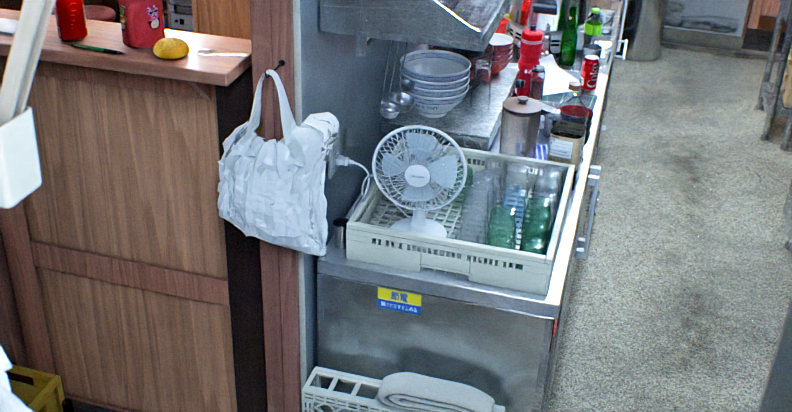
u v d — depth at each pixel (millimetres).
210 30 3129
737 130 4943
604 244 3908
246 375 2517
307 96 2057
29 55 1032
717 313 3503
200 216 2314
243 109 2117
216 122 2167
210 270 2389
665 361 3248
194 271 2406
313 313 2378
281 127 2055
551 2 3426
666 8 5680
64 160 2353
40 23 1030
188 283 2418
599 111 3126
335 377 2371
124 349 2621
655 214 4139
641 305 3535
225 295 2401
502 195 2603
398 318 2309
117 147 2285
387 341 2354
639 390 3112
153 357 2602
